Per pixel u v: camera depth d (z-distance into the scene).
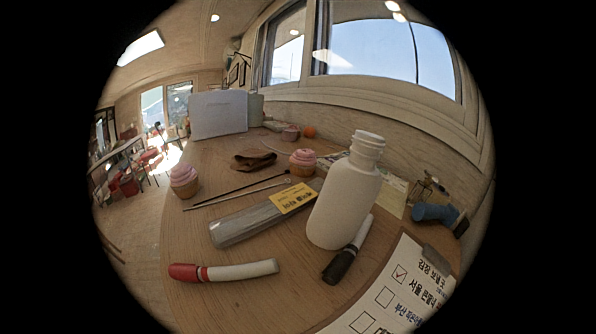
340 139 0.516
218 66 2.572
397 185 0.255
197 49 1.160
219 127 0.480
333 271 0.086
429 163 0.229
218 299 0.057
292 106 0.718
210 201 0.173
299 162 0.243
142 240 0.396
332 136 0.547
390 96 0.284
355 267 0.101
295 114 0.716
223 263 0.096
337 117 0.495
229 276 0.075
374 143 0.062
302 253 0.121
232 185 0.217
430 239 0.101
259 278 0.090
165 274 0.051
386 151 0.360
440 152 0.187
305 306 0.065
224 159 0.306
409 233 0.125
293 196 0.183
